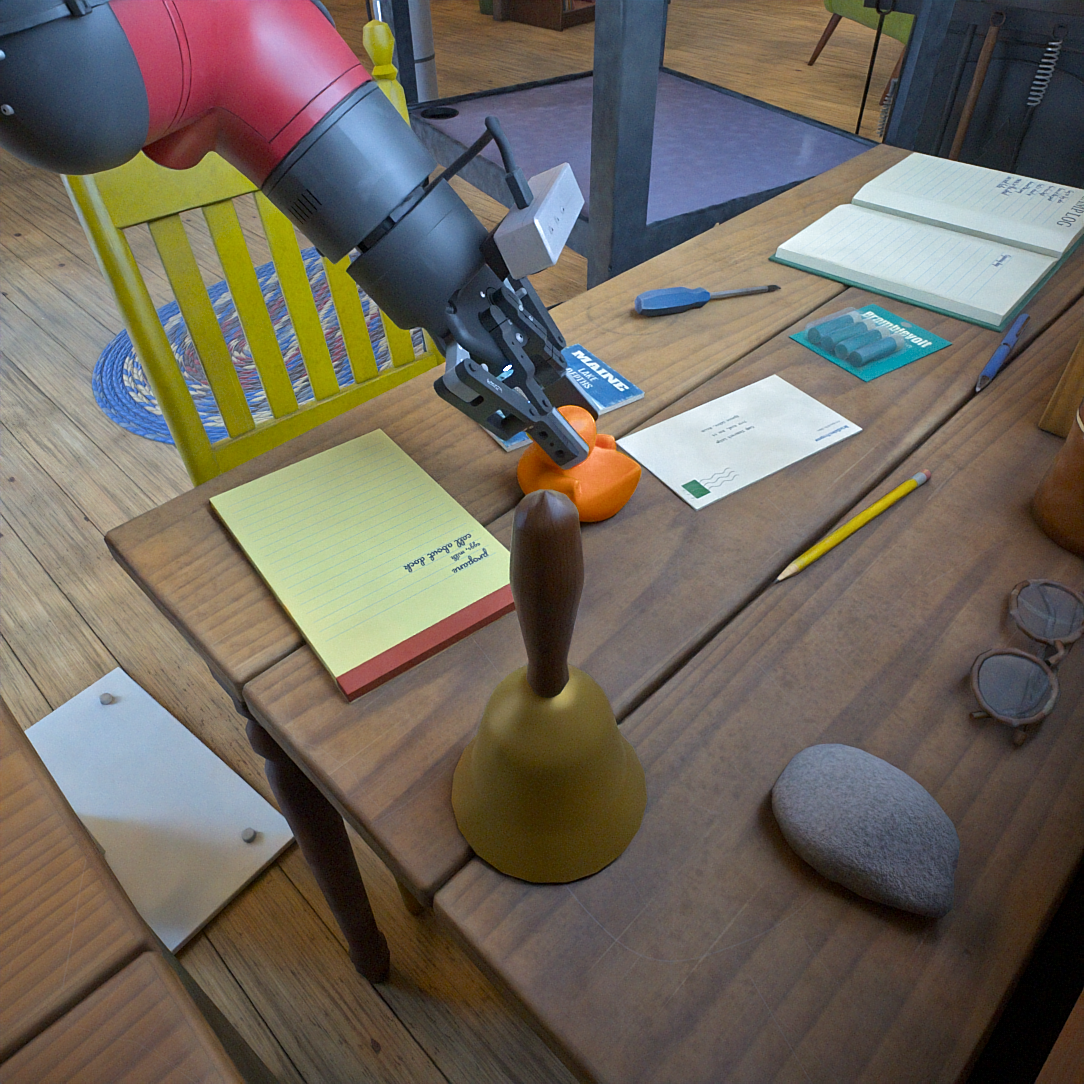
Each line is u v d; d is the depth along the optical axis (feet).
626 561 1.675
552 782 1.108
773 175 4.022
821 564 1.663
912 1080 1.013
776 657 1.493
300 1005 3.356
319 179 1.344
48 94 0.962
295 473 1.856
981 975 1.100
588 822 1.167
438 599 1.571
